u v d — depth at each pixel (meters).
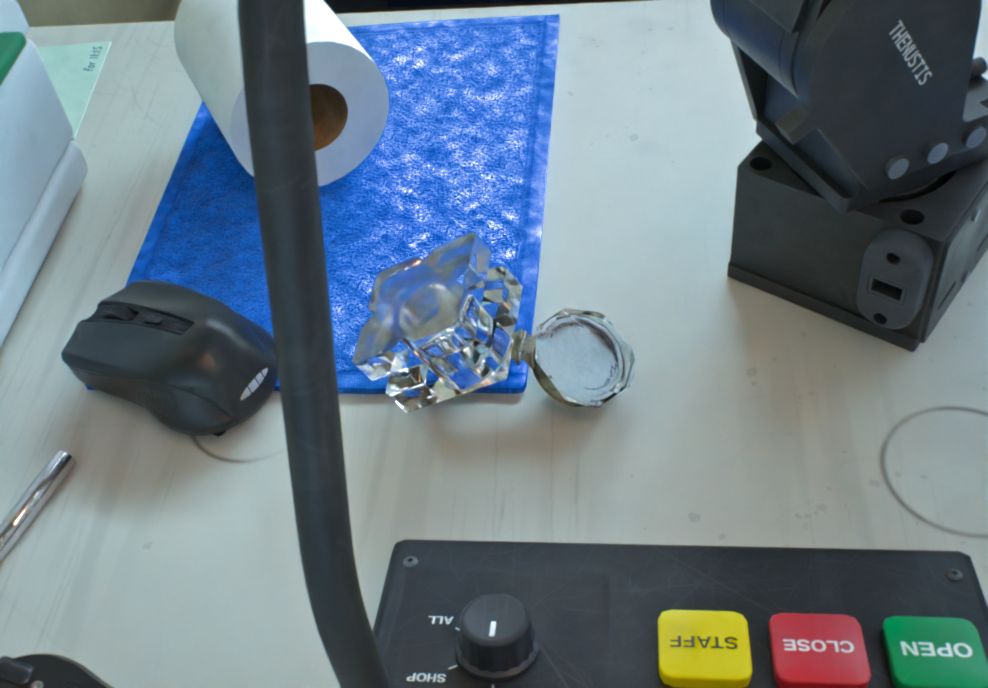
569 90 0.680
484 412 0.521
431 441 0.513
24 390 0.560
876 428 0.493
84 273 0.614
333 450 0.215
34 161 0.601
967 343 0.519
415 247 0.595
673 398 0.515
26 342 0.583
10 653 0.462
